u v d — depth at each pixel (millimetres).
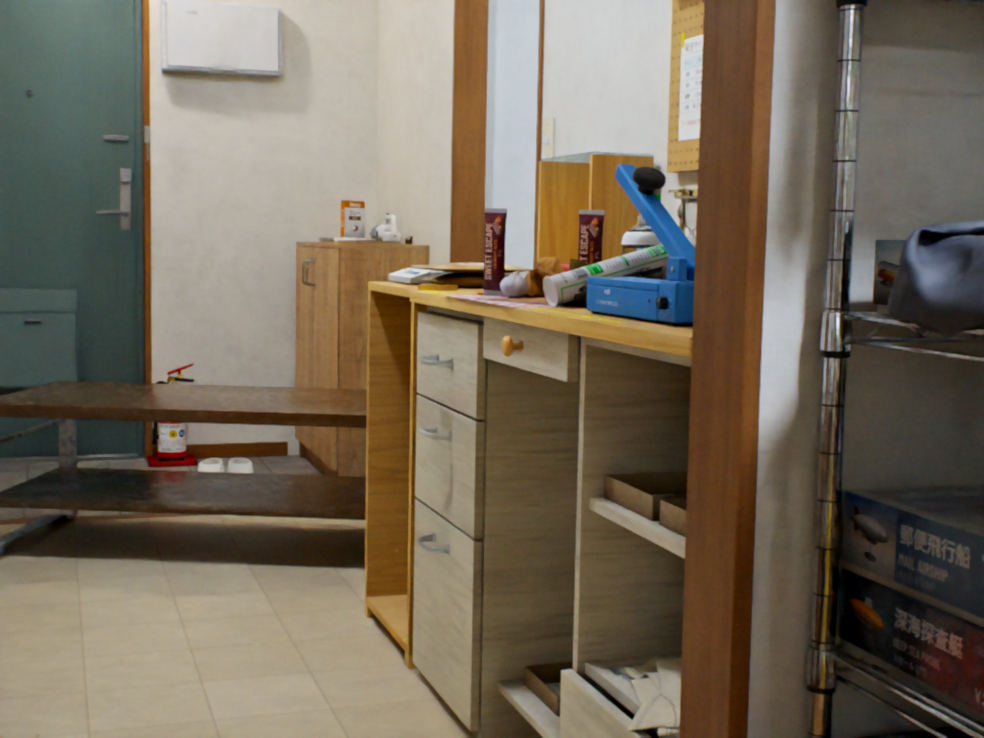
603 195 2963
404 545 3282
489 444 2409
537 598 2467
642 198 1872
